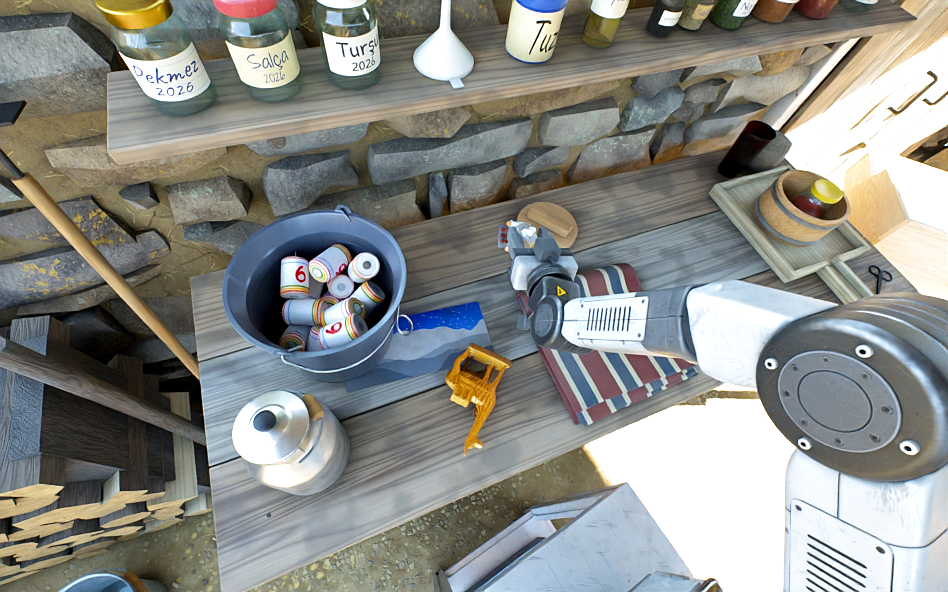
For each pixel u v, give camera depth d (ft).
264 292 2.708
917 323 0.771
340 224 2.747
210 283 3.188
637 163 4.527
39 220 2.640
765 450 5.723
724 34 2.734
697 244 3.854
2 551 3.174
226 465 2.593
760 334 0.968
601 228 3.838
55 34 1.913
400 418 2.833
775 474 5.577
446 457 2.741
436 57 2.170
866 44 4.126
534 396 2.999
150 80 1.737
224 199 2.952
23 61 1.911
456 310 3.266
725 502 5.342
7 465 2.385
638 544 2.507
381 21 2.436
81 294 3.205
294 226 2.685
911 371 0.708
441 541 4.830
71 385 2.584
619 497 2.624
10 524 2.967
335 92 2.083
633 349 1.364
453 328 3.189
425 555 4.748
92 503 2.992
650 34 2.644
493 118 3.442
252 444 1.918
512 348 3.167
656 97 3.874
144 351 4.151
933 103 5.608
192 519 4.698
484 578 4.202
